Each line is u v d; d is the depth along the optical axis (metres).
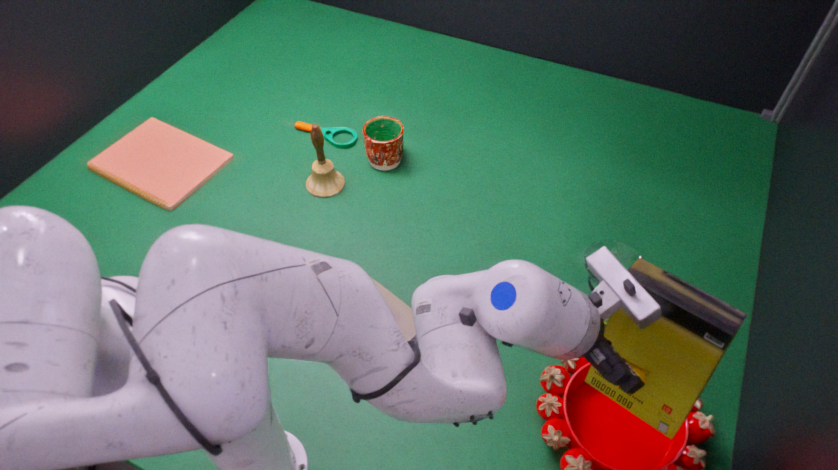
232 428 0.358
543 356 0.992
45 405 0.341
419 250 1.140
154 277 0.371
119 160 1.292
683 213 1.198
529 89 1.466
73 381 0.366
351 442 0.900
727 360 0.986
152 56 1.471
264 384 0.374
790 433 0.716
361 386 0.480
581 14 1.419
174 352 0.345
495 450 0.891
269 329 0.400
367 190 1.245
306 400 0.944
